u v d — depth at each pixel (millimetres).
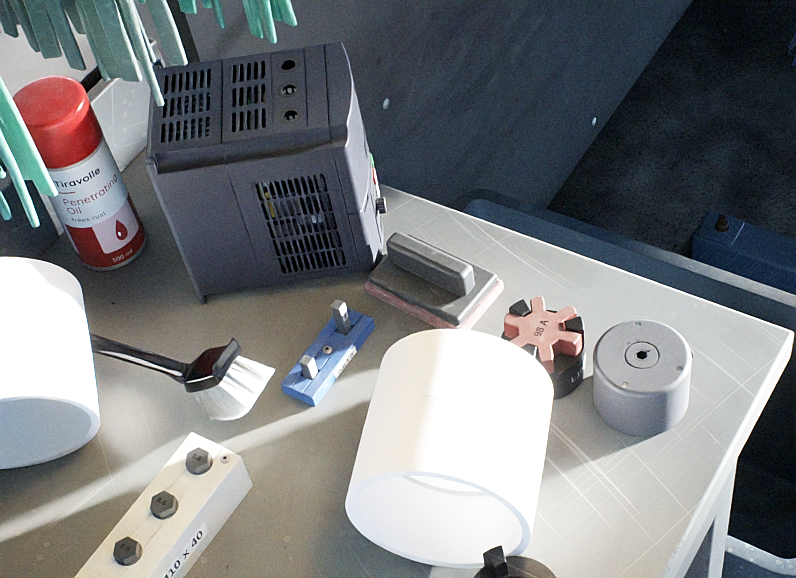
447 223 1134
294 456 1000
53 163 1044
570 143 2335
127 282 1137
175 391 1054
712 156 2379
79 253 1141
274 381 1048
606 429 980
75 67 857
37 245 1161
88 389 969
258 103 1005
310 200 1106
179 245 1049
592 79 2317
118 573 905
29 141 753
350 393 1031
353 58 1585
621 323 972
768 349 1008
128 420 1041
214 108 1009
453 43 1801
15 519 995
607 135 2447
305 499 974
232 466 950
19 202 1122
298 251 1069
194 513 928
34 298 965
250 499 980
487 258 1103
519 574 877
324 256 1127
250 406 988
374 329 1069
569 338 974
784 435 1824
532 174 2228
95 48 834
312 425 1016
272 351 1068
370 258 1081
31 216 770
